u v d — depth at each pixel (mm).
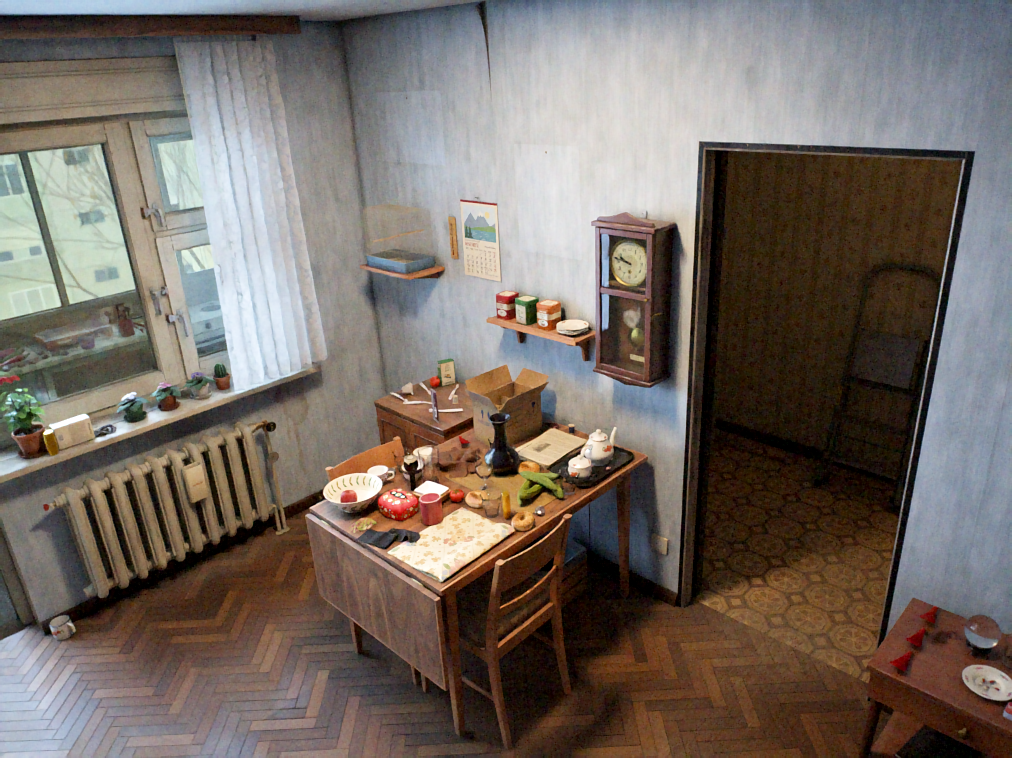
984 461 2336
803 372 4539
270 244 3603
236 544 4105
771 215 4370
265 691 3107
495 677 2682
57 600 3500
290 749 2832
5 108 2900
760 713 2880
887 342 3991
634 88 2785
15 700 3119
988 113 2046
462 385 4004
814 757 2686
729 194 4512
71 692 3148
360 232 4235
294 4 2850
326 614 3536
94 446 3313
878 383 4082
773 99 2442
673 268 2913
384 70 3723
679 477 3221
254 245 3528
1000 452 2295
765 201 4369
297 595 3676
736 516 4120
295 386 4167
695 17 2537
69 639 3454
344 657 3269
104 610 3636
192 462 3659
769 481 4439
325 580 3059
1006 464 2294
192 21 3054
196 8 2781
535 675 3120
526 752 2770
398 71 3654
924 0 2066
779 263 4429
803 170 4160
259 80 3357
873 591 3494
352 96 3964
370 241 3894
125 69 3166
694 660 3153
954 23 2035
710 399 3142
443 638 2552
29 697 3131
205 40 3385
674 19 2591
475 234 3629
